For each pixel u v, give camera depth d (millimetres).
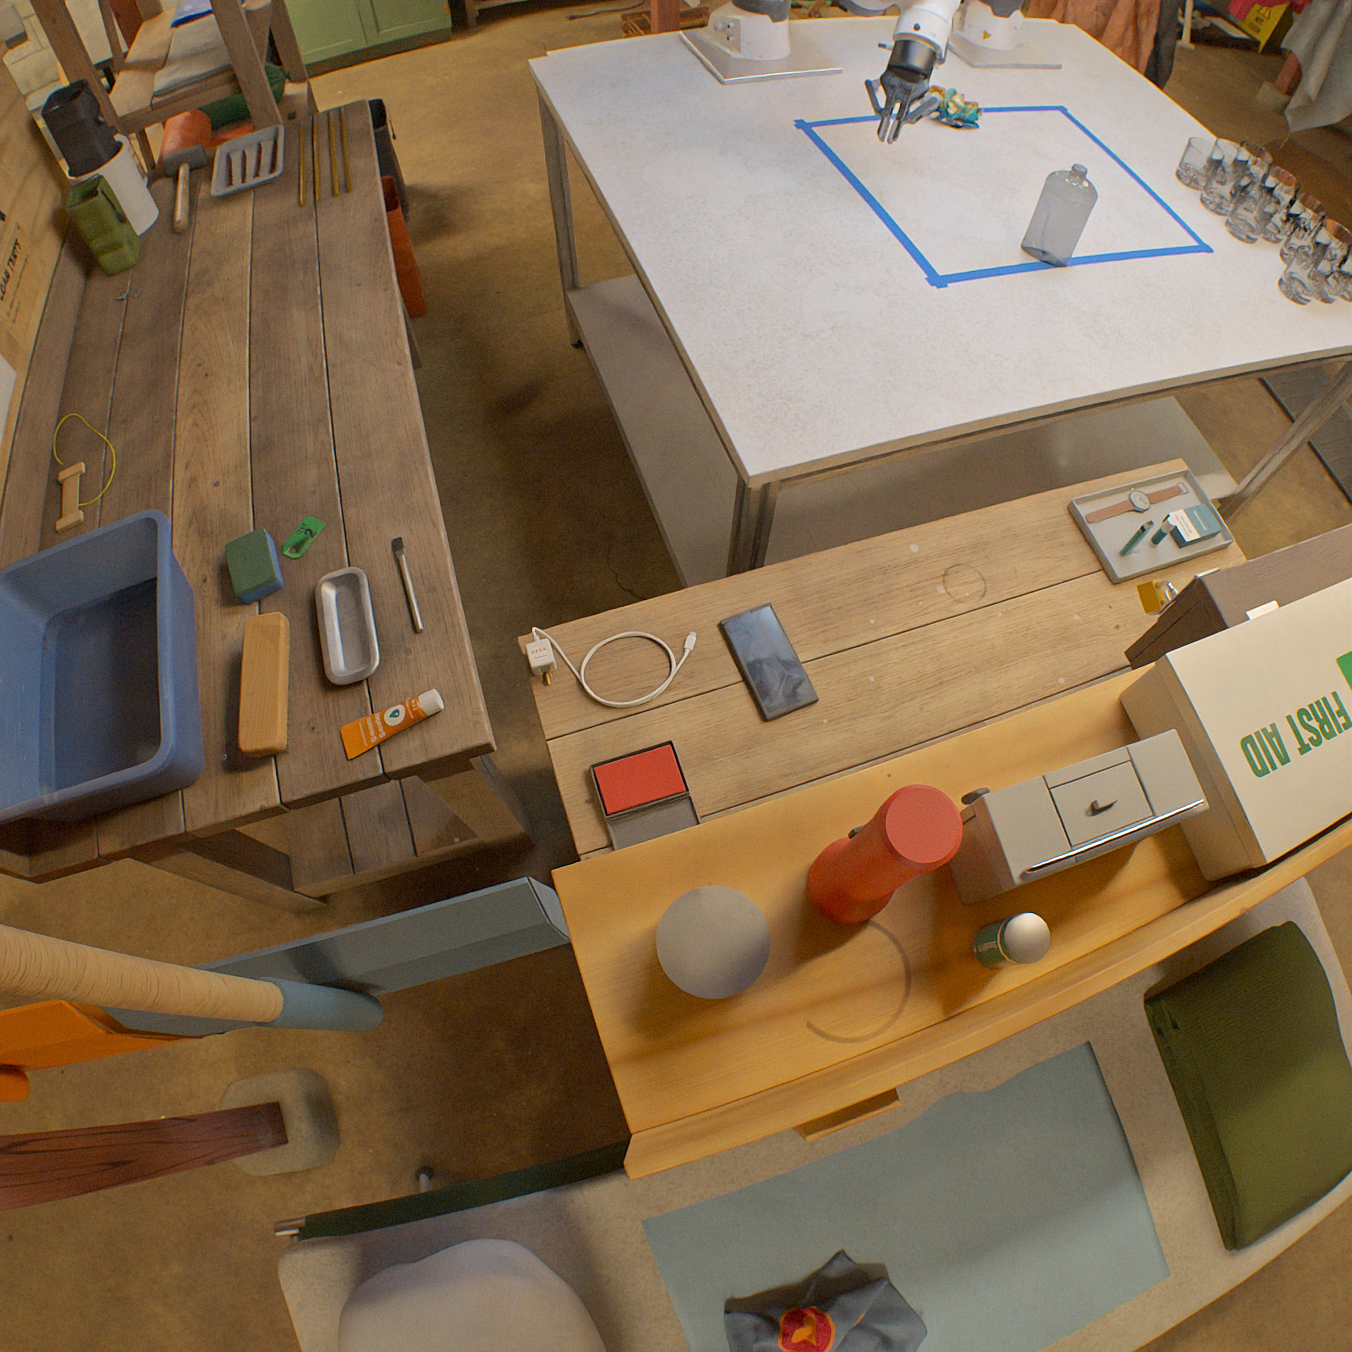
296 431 1166
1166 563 1119
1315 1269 1264
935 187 1304
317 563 1067
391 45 3217
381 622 1029
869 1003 518
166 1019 648
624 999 521
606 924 541
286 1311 1297
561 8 3430
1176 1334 1245
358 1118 1482
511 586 1989
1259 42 3691
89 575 971
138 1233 1338
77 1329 1218
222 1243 1349
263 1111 1308
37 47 2691
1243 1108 966
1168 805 472
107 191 1252
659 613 1101
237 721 971
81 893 1653
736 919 501
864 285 1178
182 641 954
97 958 350
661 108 1408
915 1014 514
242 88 1512
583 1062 1543
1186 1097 1046
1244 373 1208
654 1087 497
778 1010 517
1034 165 1358
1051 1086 1080
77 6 2295
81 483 1139
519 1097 1511
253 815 933
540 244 2540
